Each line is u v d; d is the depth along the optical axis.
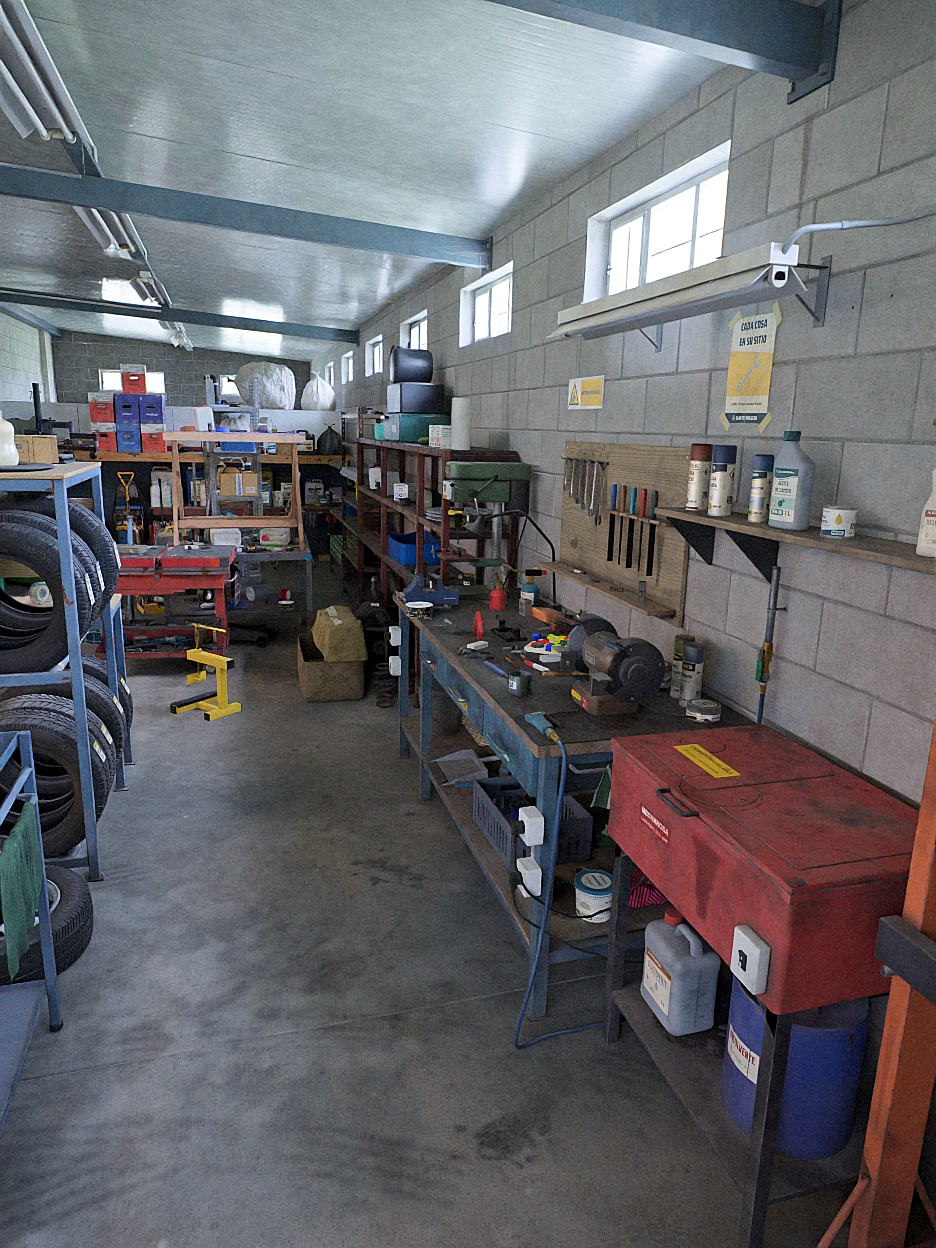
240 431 6.299
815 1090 1.725
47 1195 1.833
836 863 1.553
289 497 9.873
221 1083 2.156
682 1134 2.039
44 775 3.697
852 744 2.038
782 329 2.226
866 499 1.958
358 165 3.669
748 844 1.619
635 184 2.979
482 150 3.319
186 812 3.634
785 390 2.226
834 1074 1.719
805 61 2.021
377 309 7.800
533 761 2.277
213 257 6.121
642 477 2.973
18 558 2.828
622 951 2.268
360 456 6.966
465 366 5.197
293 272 6.382
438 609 3.735
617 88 2.639
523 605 3.682
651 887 2.712
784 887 1.486
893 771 1.912
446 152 3.387
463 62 2.573
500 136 3.151
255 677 5.570
